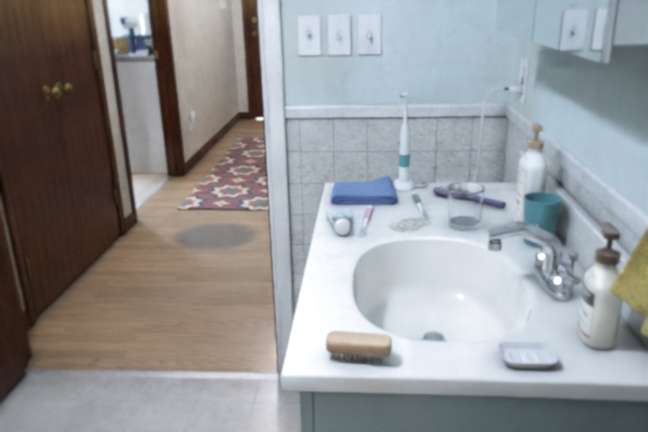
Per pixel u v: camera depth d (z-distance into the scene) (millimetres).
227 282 3037
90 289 3000
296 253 2091
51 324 2690
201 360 2397
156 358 2418
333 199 1558
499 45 1814
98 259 3339
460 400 868
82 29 3161
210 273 3140
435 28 1810
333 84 1885
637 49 987
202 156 5383
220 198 4263
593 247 1111
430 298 1327
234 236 3609
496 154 1927
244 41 6676
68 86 2903
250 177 4736
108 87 3471
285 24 1834
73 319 2726
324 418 895
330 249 1275
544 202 1285
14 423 2076
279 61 1858
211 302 2844
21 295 2613
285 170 1976
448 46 1825
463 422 881
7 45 2514
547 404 861
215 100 5887
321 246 1291
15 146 2566
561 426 871
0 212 2234
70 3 3038
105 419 2081
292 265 2108
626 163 1023
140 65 4630
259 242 3516
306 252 2088
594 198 1164
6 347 2201
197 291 2953
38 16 2747
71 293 2965
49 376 2324
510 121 1845
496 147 1920
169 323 2672
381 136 1931
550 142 1420
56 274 2900
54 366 2385
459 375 851
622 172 1039
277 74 1872
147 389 2230
